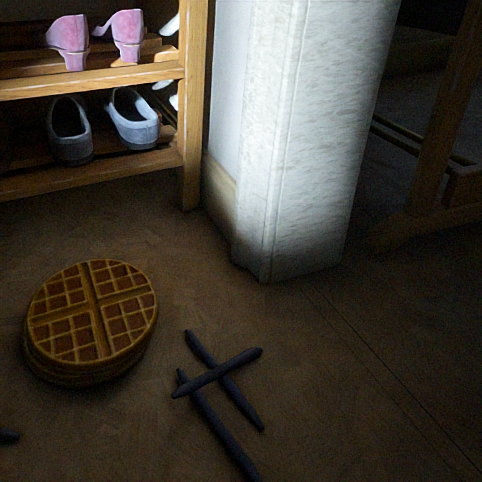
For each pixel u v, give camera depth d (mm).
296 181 636
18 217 862
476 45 647
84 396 561
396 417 547
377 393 570
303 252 707
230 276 726
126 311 620
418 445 524
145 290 654
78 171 781
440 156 726
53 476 493
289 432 528
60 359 559
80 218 856
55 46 737
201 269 739
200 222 845
